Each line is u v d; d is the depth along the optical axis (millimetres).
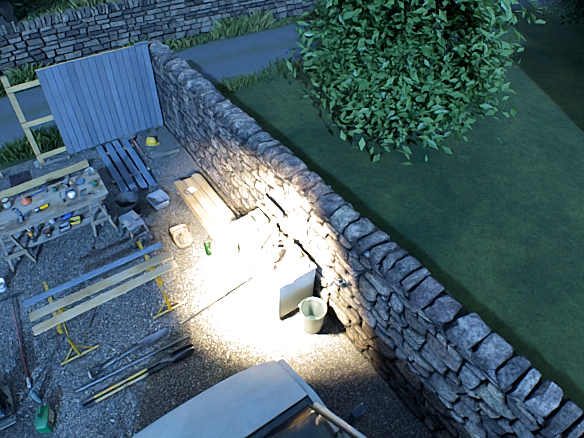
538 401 2995
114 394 4615
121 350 5022
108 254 6138
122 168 7547
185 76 6734
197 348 5091
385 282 4041
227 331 5282
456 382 3669
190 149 7930
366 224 4351
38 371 4763
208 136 6744
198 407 3609
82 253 6133
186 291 5708
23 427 4278
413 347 4118
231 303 5588
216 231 6291
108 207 6878
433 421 4317
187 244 6241
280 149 5243
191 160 7885
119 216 6733
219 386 3809
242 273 5967
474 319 3473
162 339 5155
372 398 4693
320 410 3350
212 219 6479
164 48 7602
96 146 8139
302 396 3539
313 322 5031
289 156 5057
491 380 3272
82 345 5047
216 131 6295
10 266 5739
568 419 2837
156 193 7020
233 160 6247
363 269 4392
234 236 5460
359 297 4593
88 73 7144
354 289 4633
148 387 4700
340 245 4522
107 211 6811
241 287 5788
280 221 5586
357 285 4604
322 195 4686
